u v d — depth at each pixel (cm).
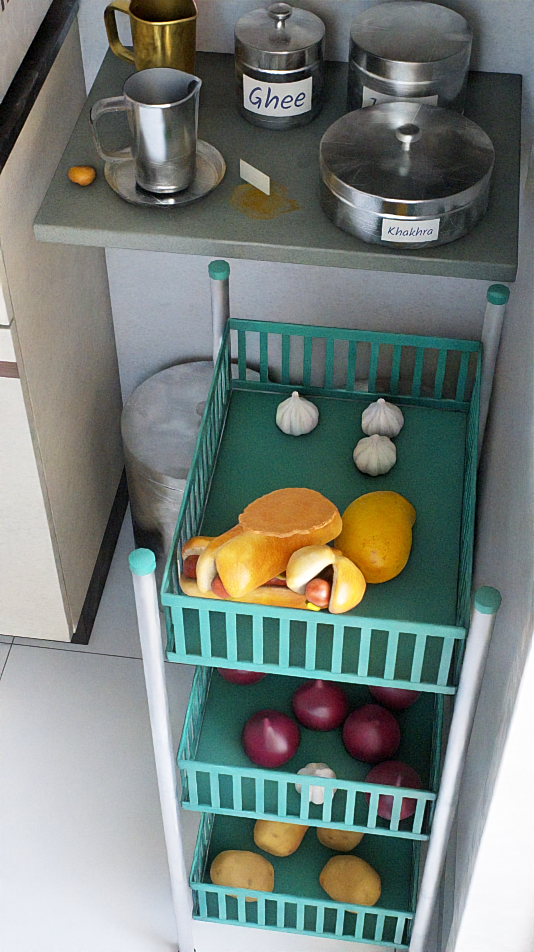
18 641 196.0
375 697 143.7
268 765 138.5
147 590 107.0
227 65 153.9
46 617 180.9
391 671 113.5
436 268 130.1
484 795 118.8
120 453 204.3
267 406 139.0
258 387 140.2
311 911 157.7
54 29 147.7
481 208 131.3
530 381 130.3
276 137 143.8
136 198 136.1
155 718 121.2
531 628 95.5
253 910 157.8
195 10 141.9
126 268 182.5
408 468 132.9
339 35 152.4
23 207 141.7
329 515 111.7
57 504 169.0
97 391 184.6
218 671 148.7
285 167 140.0
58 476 168.1
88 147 142.5
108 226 133.1
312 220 133.7
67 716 187.2
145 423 180.2
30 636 184.9
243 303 184.2
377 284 178.4
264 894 149.1
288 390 139.9
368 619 108.4
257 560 108.2
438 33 138.7
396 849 163.1
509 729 104.0
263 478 132.0
